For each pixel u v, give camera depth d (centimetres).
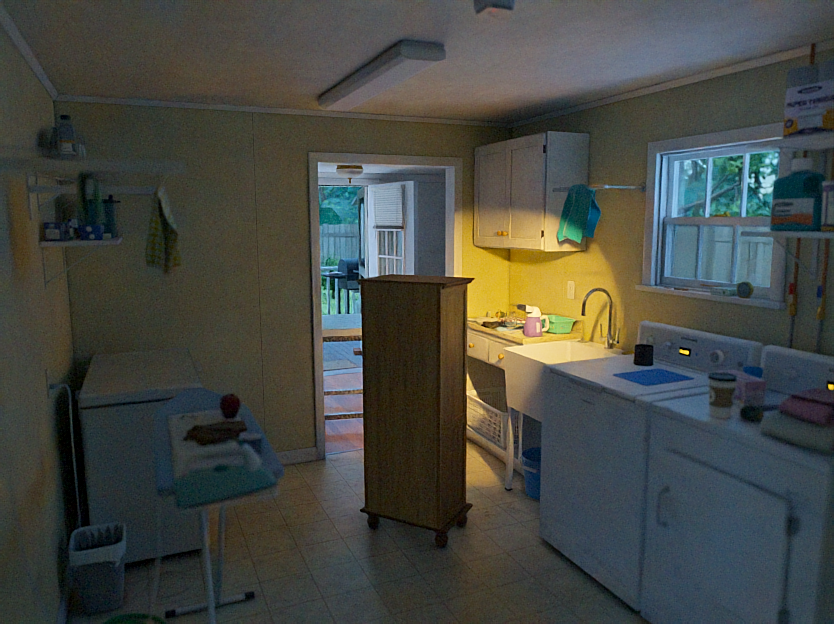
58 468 272.7
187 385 290.0
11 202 209.2
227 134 376.3
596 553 274.2
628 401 249.9
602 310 375.4
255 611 259.5
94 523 281.1
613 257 363.9
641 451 245.1
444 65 281.3
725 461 209.2
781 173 264.1
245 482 171.7
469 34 234.3
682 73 298.2
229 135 376.9
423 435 302.5
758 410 213.4
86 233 274.2
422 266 682.8
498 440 421.9
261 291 396.5
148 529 290.8
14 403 193.3
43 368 251.6
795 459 185.8
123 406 279.7
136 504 287.2
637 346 296.9
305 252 404.5
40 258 262.4
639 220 343.1
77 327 357.2
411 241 578.5
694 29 228.6
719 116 291.9
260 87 325.1
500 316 451.6
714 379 217.2
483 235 436.8
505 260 465.3
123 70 285.7
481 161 433.0
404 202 584.1
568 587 275.3
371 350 310.8
